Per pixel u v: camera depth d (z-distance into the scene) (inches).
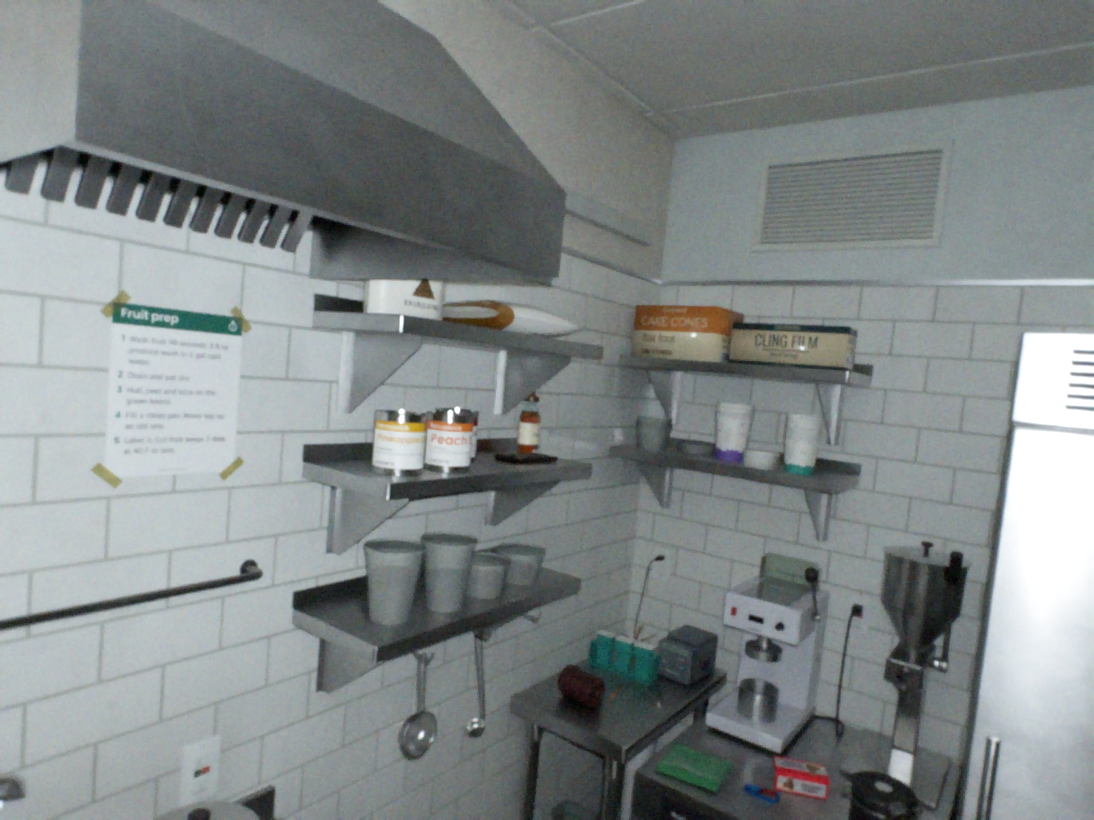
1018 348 74.44
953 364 77.97
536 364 70.62
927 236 79.25
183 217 44.74
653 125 92.84
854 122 84.19
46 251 40.10
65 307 41.16
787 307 88.75
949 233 78.31
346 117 27.67
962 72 70.60
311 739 59.10
